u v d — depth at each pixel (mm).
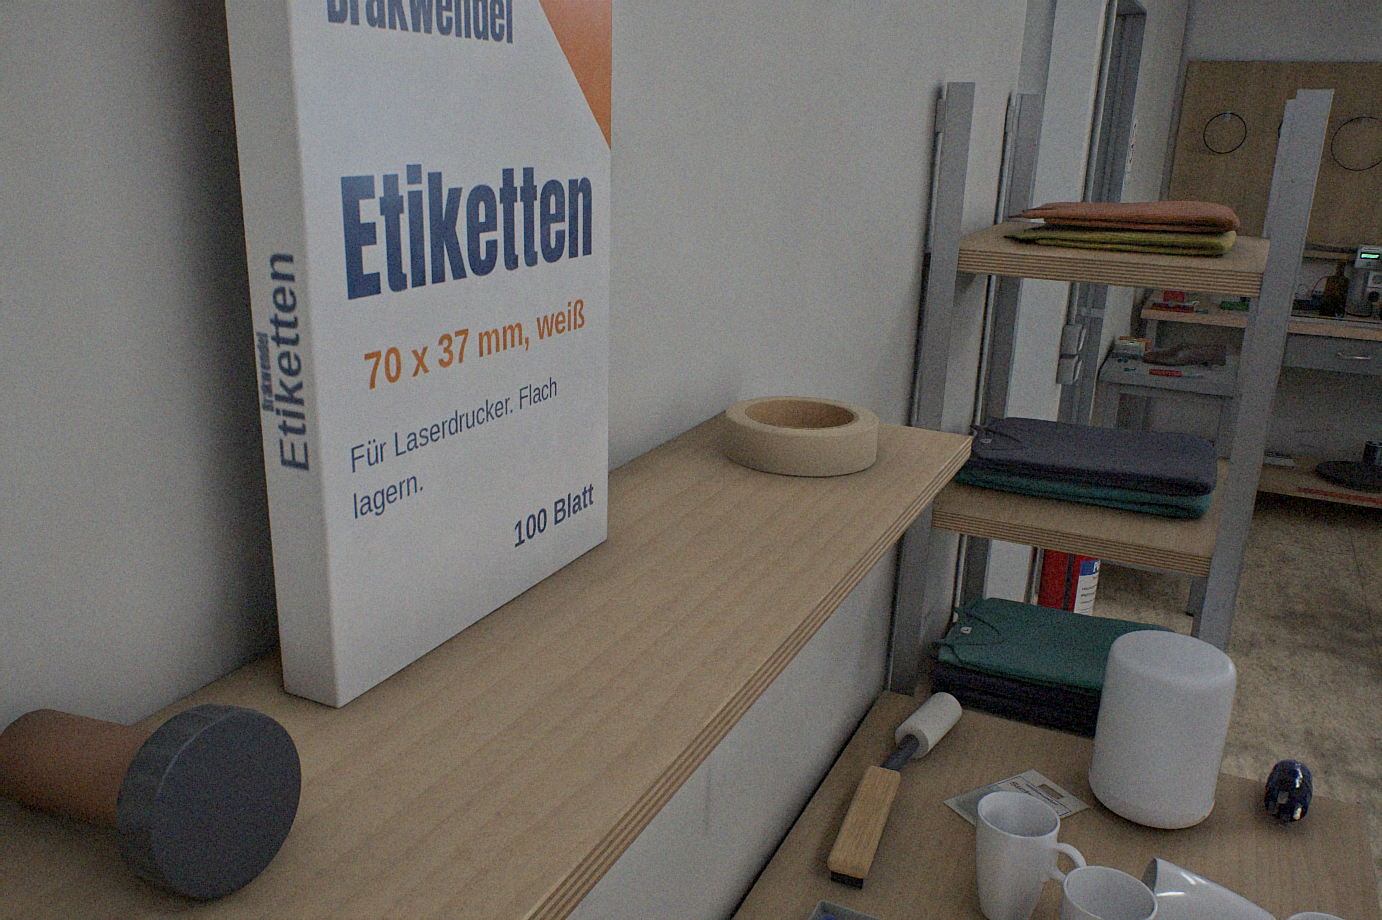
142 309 419
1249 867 1245
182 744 330
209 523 464
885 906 1165
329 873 360
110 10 389
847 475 777
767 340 1006
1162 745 1259
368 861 366
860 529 676
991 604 1905
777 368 1040
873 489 749
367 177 423
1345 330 4592
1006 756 1447
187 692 468
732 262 908
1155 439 1710
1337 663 3694
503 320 518
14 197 369
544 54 514
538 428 560
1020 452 1648
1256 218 5227
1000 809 1166
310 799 398
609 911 890
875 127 1194
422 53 440
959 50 1467
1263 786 1399
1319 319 4689
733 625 544
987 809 1158
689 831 1023
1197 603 1902
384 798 400
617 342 755
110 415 414
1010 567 3026
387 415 455
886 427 900
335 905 346
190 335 441
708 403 909
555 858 371
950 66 1438
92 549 416
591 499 621
